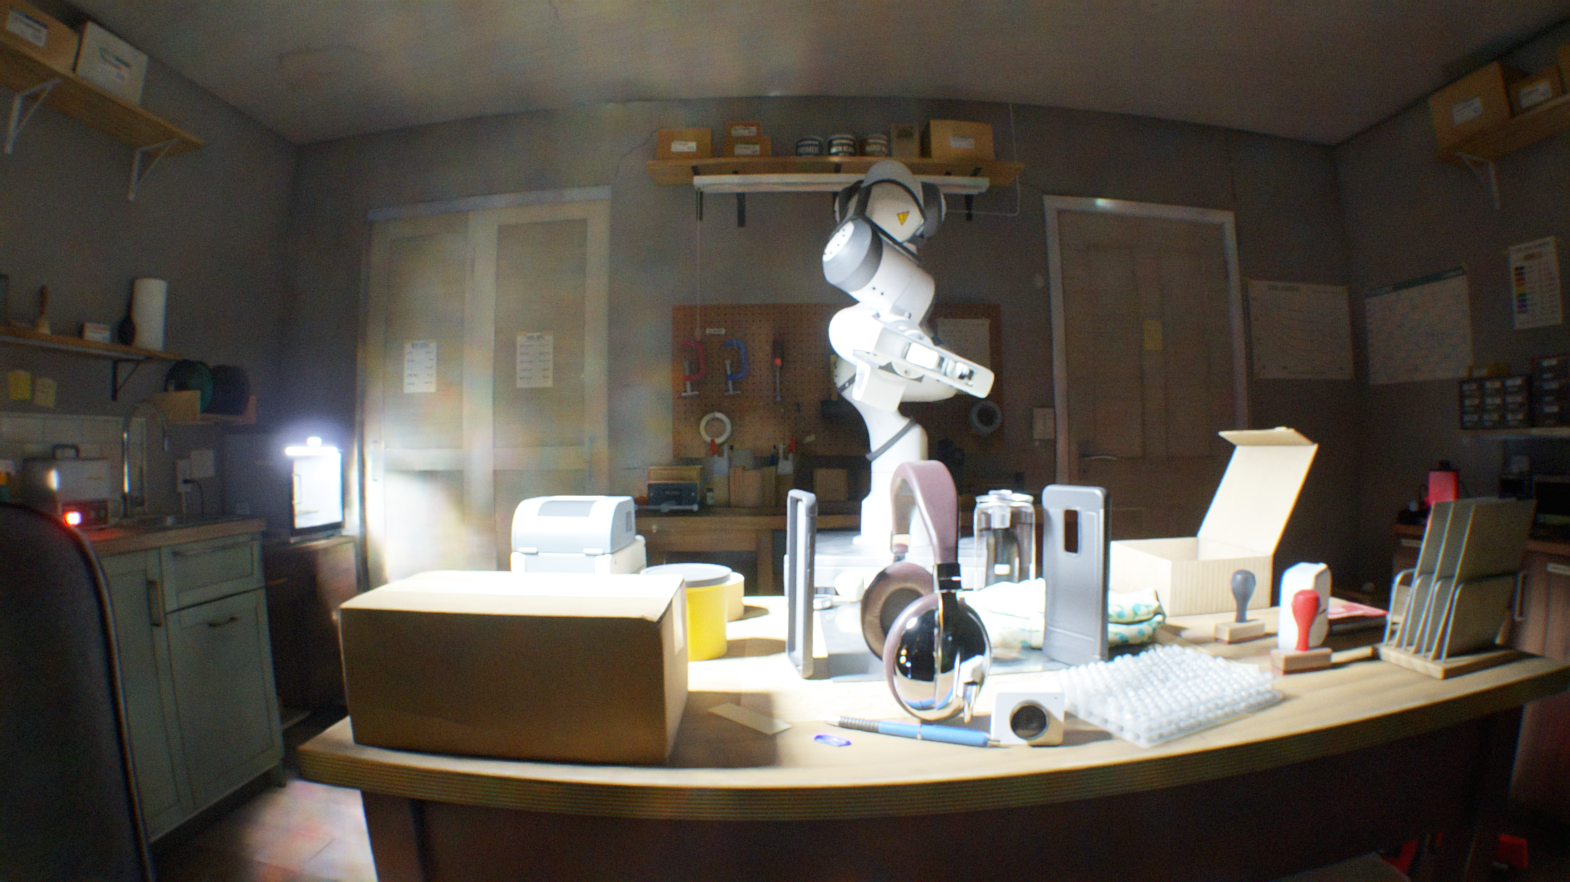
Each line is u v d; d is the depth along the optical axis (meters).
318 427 2.716
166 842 1.401
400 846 0.467
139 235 1.856
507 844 0.479
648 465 2.716
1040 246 2.717
